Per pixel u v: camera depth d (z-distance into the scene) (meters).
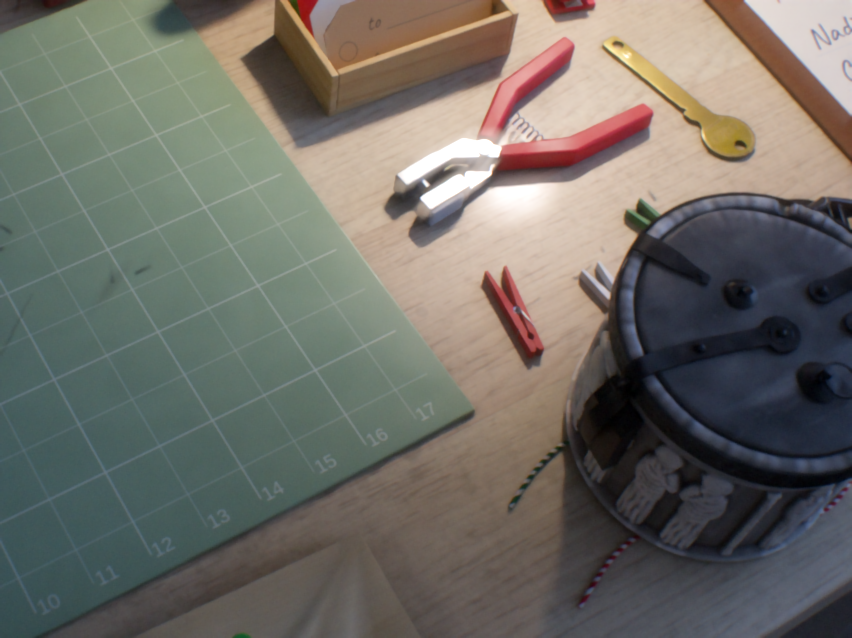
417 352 0.620
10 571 0.553
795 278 0.534
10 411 0.598
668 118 0.711
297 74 0.724
